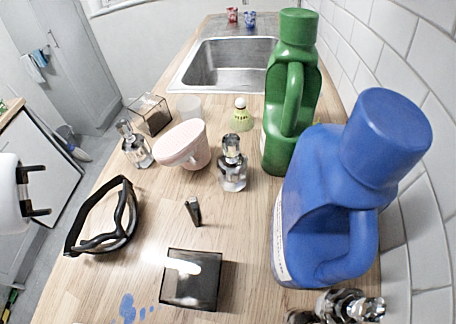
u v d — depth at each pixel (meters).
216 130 0.489
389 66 0.233
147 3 1.339
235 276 0.256
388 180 0.079
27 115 1.092
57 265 0.299
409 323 0.073
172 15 1.373
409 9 0.153
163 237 0.327
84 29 1.538
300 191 0.154
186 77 0.734
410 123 0.070
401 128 0.071
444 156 0.112
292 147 0.293
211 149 0.450
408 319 0.078
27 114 1.153
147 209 0.373
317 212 0.131
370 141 0.080
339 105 0.459
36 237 1.160
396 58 0.210
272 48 0.863
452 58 0.093
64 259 0.309
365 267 0.084
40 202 1.175
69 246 0.299
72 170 1.501
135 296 0.253
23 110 1.131
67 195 1.436
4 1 0.974
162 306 0.238
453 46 0.088
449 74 0.102
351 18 0.353
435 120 0.132
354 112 0.095
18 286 0.850
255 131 0.461
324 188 0.125
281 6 1.107
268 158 0.340
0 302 0.710
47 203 1.236
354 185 0.101
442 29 0.100
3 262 0.803
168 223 0.345
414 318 0.070
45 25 1.147
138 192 0.405
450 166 0.101
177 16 1.370
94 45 1.683
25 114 1.072
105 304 0.244
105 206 0.392
